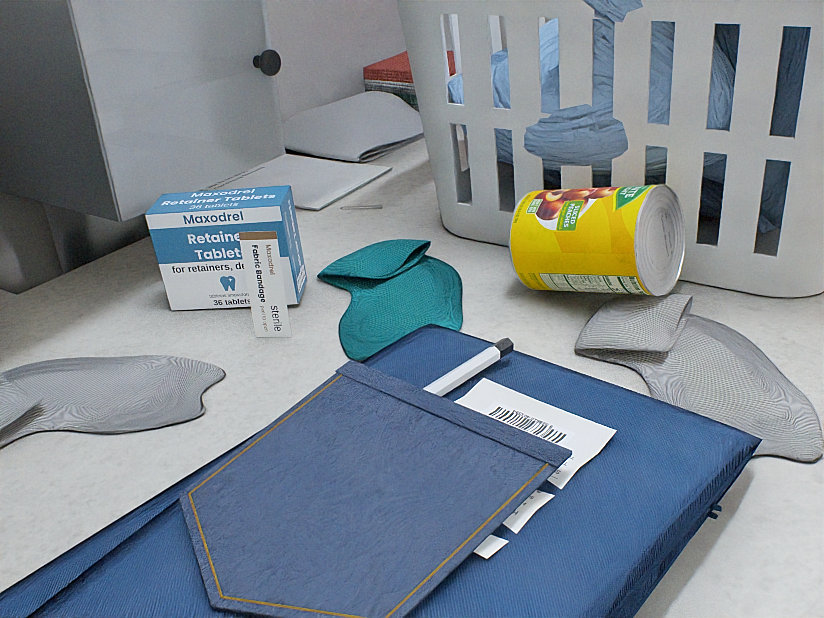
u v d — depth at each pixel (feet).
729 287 1.966
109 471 1.482
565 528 1.087
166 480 1.450
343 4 3.710
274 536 1.079
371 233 2.431
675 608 1.134
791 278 1.879
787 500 1.313
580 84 1.899
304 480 1.169
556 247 1.837
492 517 1.070
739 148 1.774
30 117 2.061
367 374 1.381
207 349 1.864
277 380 1.728
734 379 1.609
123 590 1.033
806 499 1.312
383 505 1.110
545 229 1.855
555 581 1.006
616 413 1.353
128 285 2.201
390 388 1.339
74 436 1.587
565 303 1.964
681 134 1.829
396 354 1.543
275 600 0.986
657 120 1.851
